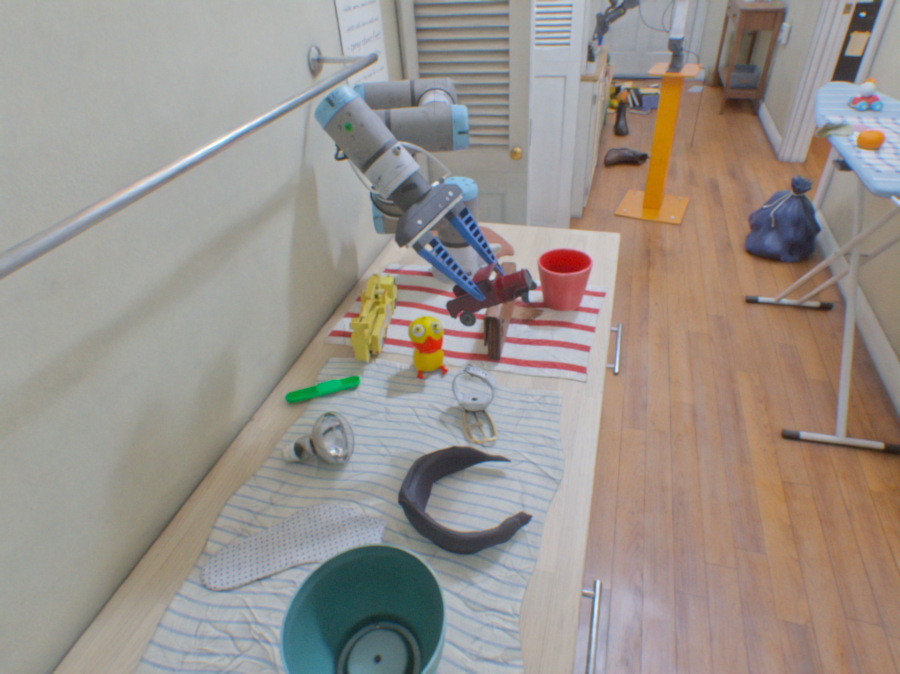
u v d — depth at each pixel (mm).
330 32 1024
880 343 2152
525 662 603
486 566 692
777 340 2326
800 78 3611
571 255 1133
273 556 714
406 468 822
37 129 537
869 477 1764
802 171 3697
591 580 1543
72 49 560
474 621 639
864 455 1833
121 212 639
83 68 574
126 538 705
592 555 1602
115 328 650
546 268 1136
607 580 1541
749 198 3423
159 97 670
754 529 1641
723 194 3488
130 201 514
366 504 775
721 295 2609
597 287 1181
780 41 4150
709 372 2192
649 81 5755
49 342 575
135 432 698
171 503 774
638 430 1971
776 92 4244
